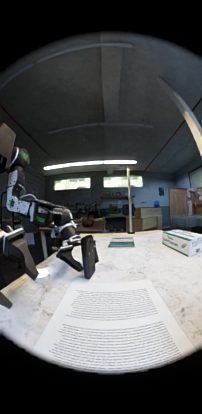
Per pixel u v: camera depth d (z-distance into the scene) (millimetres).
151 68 532
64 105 1290
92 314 110
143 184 5053
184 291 141
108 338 57
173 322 65
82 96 1167
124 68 617
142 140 2604
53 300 136
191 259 278
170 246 439
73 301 139
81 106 1406
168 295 148
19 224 2687
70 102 1253
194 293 120
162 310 102
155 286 193
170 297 139
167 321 72
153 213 3113
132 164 960
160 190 4991
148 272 268
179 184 4634
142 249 484
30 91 665
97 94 1165
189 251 304
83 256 246
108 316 107
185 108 574
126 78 820
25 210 292
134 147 2993
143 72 650
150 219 2970
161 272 253
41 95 871
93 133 2301
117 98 1171
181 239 362
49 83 686
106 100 1213
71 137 2346
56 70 472
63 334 51
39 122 1526
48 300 131
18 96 615
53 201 4863
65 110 1424
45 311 96
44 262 313
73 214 4820
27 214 298
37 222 315
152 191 4979
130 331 69
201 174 3059
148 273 262
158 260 339
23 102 818
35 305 101
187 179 3951
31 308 87
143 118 1764
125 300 149
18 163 315
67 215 356
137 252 451
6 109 708
